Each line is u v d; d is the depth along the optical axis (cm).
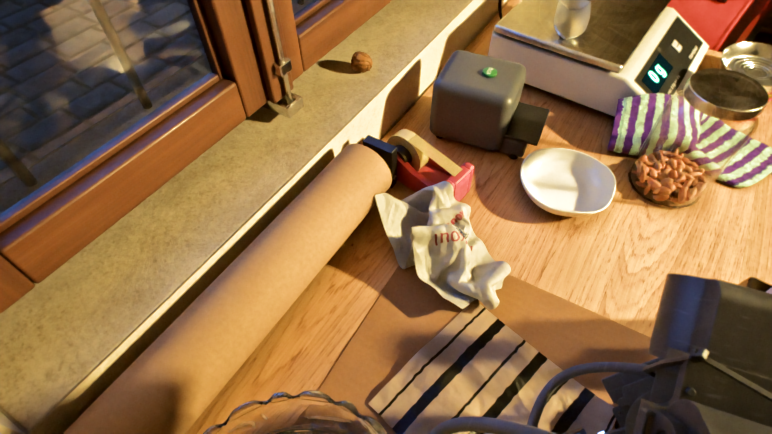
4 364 45.2
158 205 57.4
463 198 69.9
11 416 42.3
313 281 61.0
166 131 52.2
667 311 28.9
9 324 47.7
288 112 64.7
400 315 57.9
